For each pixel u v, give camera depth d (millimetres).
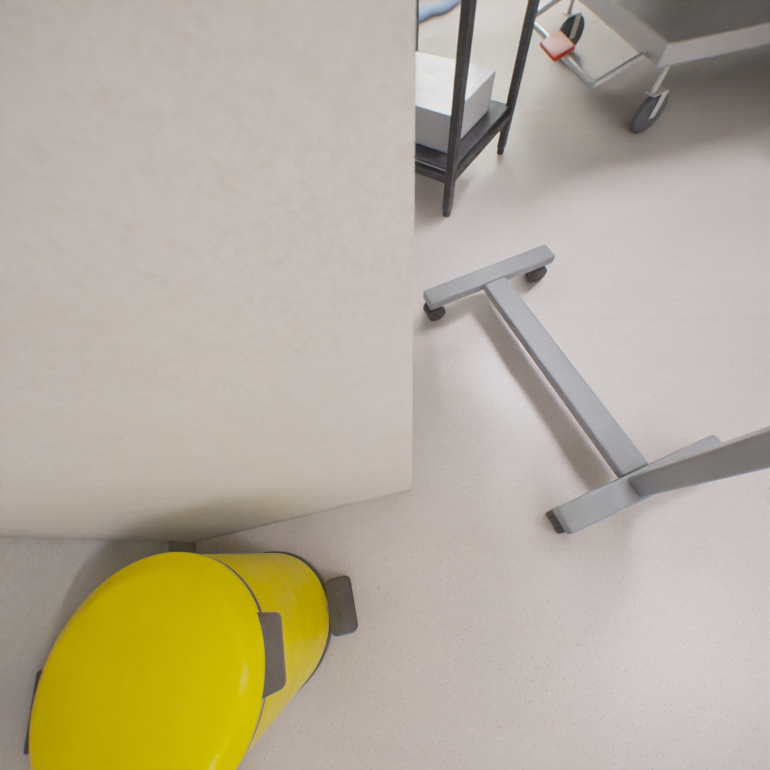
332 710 627
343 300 174
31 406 196
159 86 88
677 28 1013
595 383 848
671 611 648
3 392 180
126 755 322
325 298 170
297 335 191
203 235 127
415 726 609
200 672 349
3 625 395
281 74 91
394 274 166
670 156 1164
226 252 135
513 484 765
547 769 573
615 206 1089
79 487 322
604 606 660
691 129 1213
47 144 94
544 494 751
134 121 93
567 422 813
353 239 143
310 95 97
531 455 788
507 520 736
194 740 329
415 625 671
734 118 1220
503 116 1113
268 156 108
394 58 94
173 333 169
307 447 362
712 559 678
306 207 126
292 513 705
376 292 174
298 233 135
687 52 1011
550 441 798
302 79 93
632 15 1070
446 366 900
